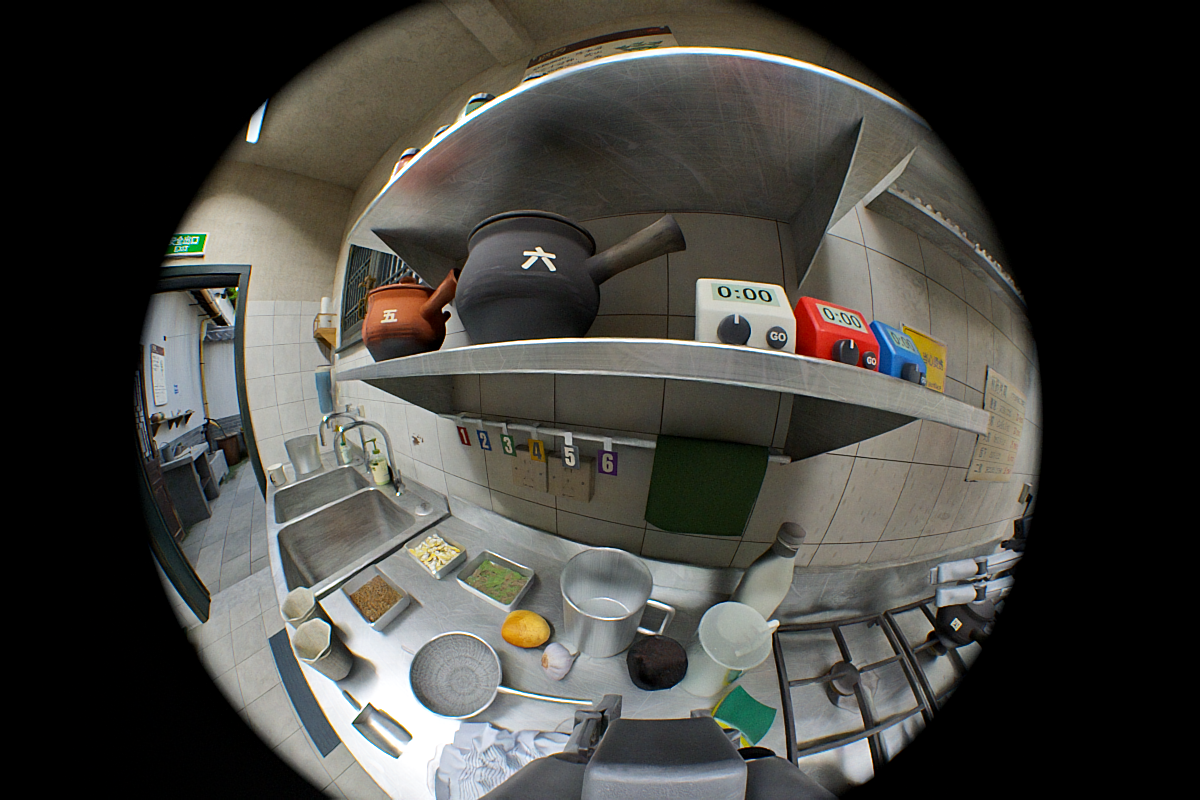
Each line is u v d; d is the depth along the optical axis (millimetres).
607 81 66
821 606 275
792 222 199
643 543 431
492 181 208
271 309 500
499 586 396
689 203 248
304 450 632
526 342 126
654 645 252
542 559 503
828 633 247
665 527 310
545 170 200
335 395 1041
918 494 173
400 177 144
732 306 125
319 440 985
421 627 263
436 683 168
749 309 120
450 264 430
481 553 460
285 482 516
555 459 418
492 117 100
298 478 583
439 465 618
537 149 159
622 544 449
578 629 258
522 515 530
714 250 276
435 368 159
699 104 75
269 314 497
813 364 76
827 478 277
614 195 256
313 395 921
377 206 179
